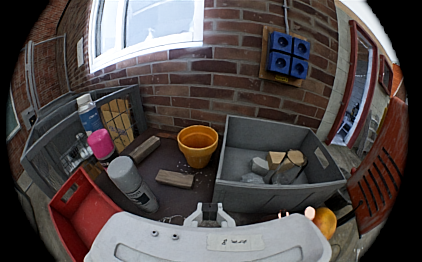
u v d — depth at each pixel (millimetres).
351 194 151
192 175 374
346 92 899
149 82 563
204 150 343
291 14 230
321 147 289
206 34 383
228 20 330
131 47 486
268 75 398
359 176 141
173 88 551
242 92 481
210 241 60
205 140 464
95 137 183
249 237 60
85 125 204
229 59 421
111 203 163
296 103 429
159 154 480
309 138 376
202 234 68
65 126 192
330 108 1202
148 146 465
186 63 471
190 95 550
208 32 377
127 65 533
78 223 112
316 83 347
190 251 50
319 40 239
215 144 366
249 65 413
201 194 333
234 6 286
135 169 197
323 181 234
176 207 287
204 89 517
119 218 66
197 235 67
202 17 355
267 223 72
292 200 200
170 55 463
